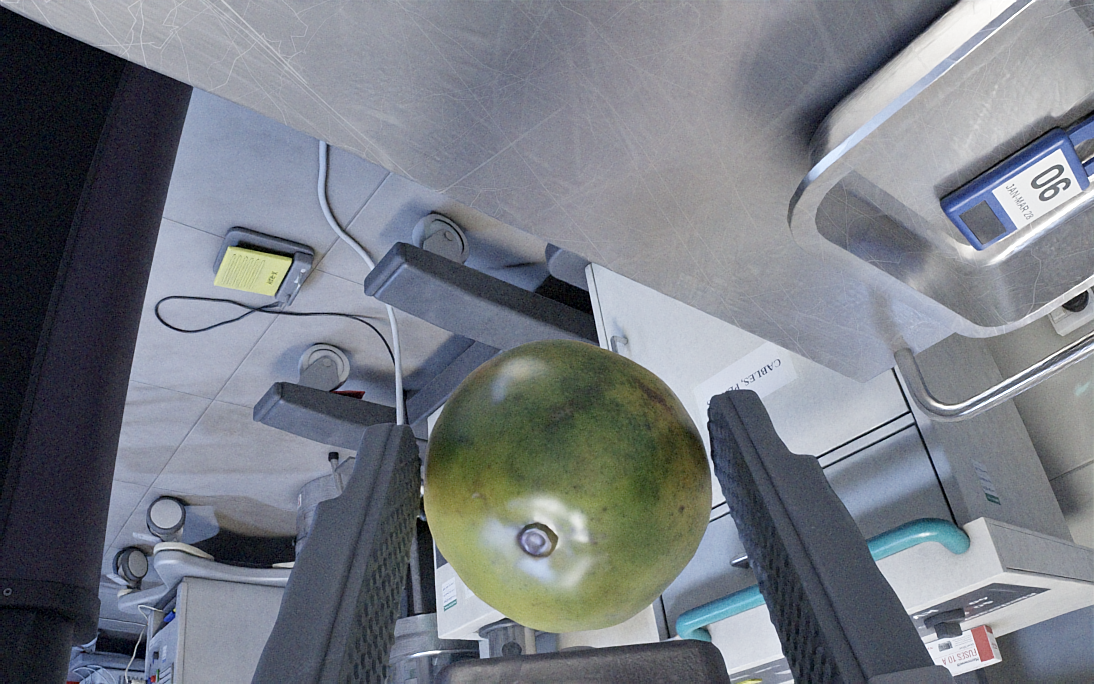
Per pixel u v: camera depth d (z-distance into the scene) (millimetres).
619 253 299
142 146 619
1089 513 1104
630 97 235
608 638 1373
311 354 1738
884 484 846
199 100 1170
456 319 1385
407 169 247
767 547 149
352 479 170
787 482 155
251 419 2016
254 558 2888
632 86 232
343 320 1709
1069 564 798
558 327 1459
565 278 1407
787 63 232
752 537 164
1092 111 257
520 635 1376
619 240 292
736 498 174
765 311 349
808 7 215
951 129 259
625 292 1277
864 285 342
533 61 219
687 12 212
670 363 1151
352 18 199
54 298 508
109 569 2821
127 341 538
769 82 237
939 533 655
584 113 238
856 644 116
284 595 138
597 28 213
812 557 135
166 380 1807
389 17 201
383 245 1520
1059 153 263
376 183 1378
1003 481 897
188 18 190
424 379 1969
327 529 154
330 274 1571
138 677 3498
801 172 274
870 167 271
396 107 226
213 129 1222
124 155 604
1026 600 810
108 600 3135
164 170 633
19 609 405
